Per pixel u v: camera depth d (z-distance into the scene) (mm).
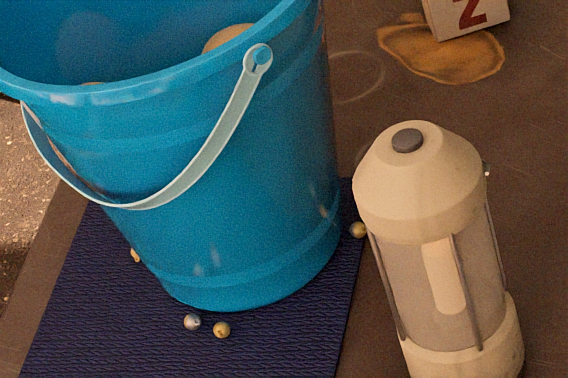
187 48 1100
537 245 1035
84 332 1086
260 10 1068
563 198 1063
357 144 1169
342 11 1311
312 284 1061
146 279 1112
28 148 2578
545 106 1143
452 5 1215
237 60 868
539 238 1039
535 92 1159
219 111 901
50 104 884
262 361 1018
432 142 835
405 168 826
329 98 998
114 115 891
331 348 1010
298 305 1049
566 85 1156
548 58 1186
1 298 2299
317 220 1026
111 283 1118
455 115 1164
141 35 1086
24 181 2509
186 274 1025
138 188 950
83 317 1098
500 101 1162
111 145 917
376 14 1294
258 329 1042
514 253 1035
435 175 826
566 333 968
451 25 1227
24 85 892
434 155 827
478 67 1200
